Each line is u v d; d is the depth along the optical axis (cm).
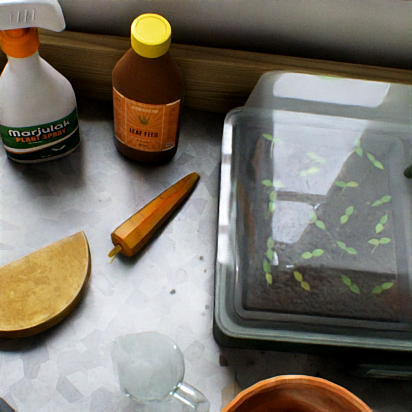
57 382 59.4
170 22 68.8
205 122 73.3
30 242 64.9
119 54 65.5
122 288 63.9
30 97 59.3
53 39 64.8
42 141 64.9
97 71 68.2
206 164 71.0
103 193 68.1
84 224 66.4
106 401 59.2
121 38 65.8
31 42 53.6
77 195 67.7
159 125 63.2
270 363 62.4
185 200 68.8
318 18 67.2
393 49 70.8
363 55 72.0
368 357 58.9
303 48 71.5
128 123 63.6
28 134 63.2
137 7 67.1
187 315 63.5
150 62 55.6
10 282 59.9
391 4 64.8
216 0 65.6
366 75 67.2
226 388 60.9
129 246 62.8
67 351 60.7
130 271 64.8
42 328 59.8
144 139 65.5
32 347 60.5
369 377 62.9
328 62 67.4
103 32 70.8
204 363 61.7
